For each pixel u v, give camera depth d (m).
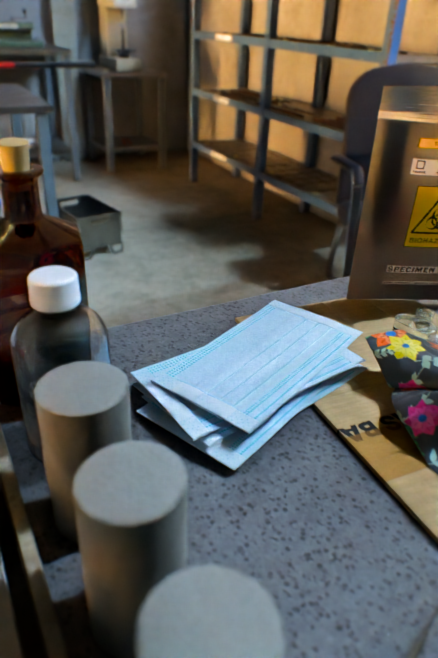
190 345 0.520
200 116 4.813
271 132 3.924
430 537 0.339
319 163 3.528
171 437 0.408
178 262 2.869
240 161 3.593
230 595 0.192
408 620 0.292
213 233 3.262
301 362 0.456
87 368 0.308
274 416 0.420
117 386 0.294
